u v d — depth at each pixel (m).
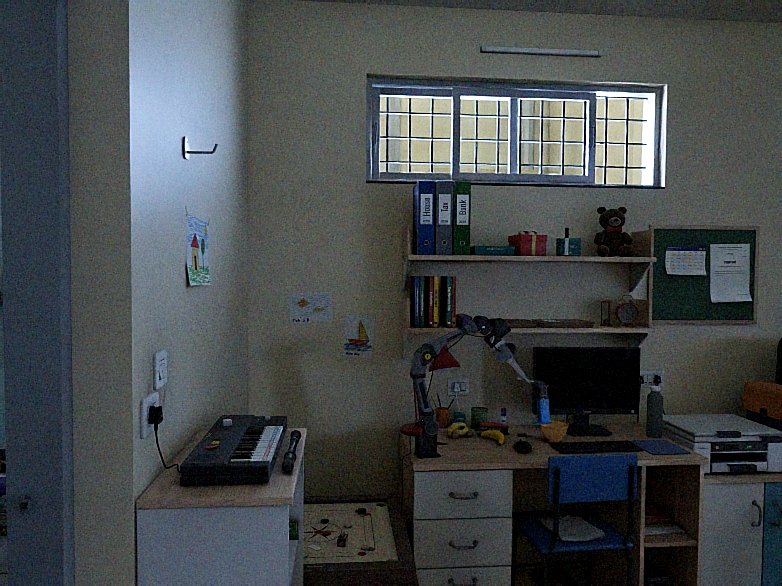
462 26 2.888
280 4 2.809
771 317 3.084
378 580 1.965
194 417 1.805
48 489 1.204
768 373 3.094
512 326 2.747
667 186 3.008
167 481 1.385
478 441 2.635
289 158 2.840
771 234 3.067
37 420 1.197
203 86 1.907
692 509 2.484
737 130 3.029
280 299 2.861
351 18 2.840
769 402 2.754
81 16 1.222
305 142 2.843
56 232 1.186
